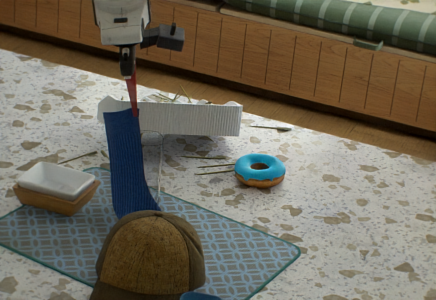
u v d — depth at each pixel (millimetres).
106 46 4735
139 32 1920
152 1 4581
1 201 2195
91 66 4714
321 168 2419
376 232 2220
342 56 4383
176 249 1914
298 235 2186
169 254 1906
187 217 2200
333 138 2541
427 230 2243
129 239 1911
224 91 4625
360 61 4365
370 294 2040
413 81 4320
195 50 4596
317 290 2036
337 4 4362
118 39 1920
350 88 4421
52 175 2225
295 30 4419
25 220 2140
